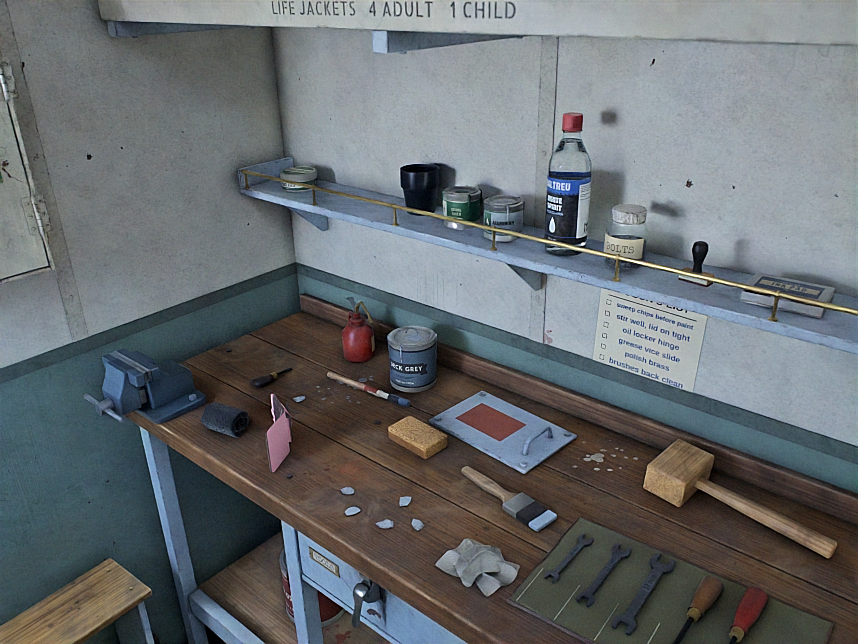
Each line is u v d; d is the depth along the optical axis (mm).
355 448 1474
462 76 1477
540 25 847
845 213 1105
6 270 1340
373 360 1810
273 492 1352
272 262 1999
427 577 1152
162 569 1992
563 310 1511
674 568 1153
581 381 1543
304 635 1543
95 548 1814
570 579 1136
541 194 1446
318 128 1812
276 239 1988
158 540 1956
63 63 1461
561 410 1580
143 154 1638
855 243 1110
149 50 1586
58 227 1536
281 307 2066
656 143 1261
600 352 1484
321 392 1677
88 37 1484
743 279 1208
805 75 1078
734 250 1235
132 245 1676
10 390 1553
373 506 1310
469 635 1077
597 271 1255
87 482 1749
